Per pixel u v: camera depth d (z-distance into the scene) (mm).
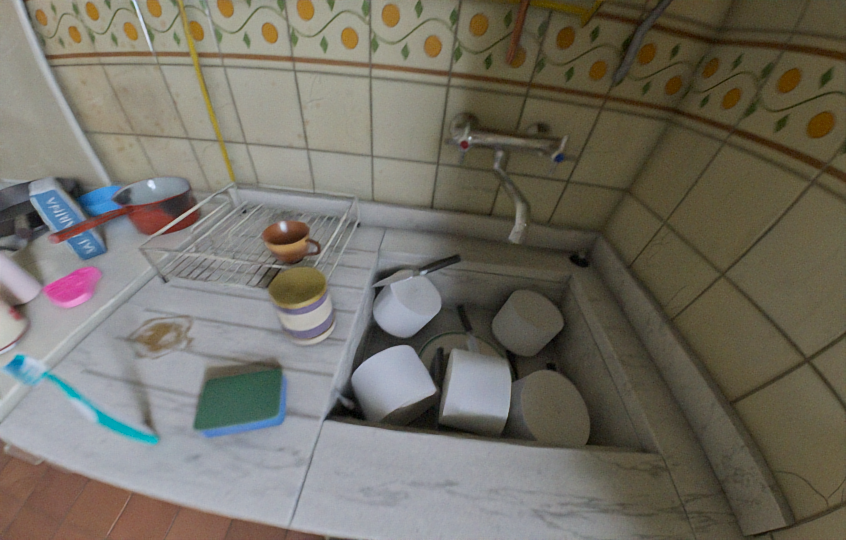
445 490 279
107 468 255
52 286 401
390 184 618
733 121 349
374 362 432
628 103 460
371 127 539
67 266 452
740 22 333
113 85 513
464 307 705
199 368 356
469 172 581
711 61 384
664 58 408
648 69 422
